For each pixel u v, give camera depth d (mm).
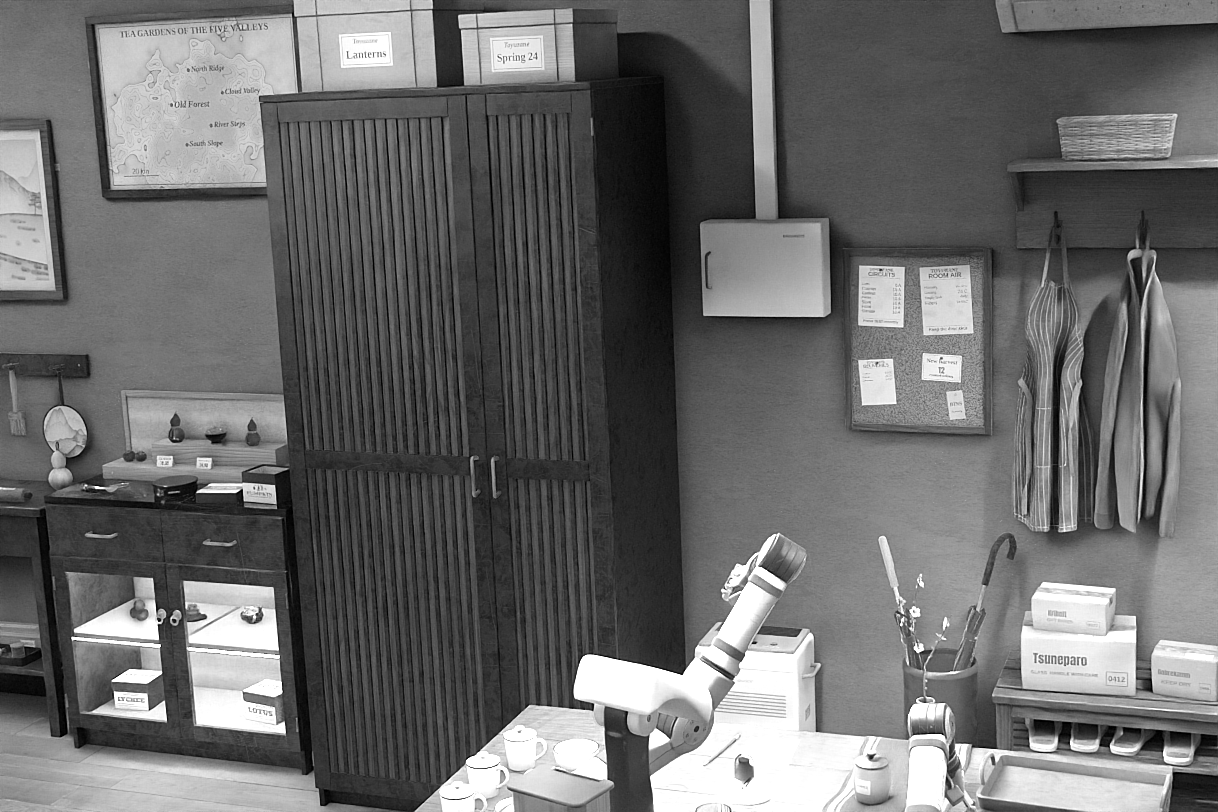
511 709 4926
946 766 2842
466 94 4636
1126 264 4688
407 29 4770
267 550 5344
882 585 5103
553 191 4589
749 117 4974
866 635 5150
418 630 4987
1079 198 4675
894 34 4787
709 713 2528
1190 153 4578
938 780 2793
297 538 5069
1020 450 4824
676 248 5127
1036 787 3375
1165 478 4639
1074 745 4669
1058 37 4638
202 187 5644
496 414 4765
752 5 4878
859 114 4863
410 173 4719
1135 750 4630
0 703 6237
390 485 4934
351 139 4761
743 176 5014
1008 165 4545
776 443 5134
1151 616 4845
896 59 4798
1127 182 4624
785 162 4963
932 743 2828
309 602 5096
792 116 4930
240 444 5732
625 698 2475
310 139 4808
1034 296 4729
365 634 5052
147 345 5848
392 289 4806
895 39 4789
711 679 2841
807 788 3432
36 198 5880
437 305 4766
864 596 5129
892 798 3367
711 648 2869
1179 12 4398
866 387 4989
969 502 4964
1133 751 4626
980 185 4784
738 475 5195
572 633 4821
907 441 4994
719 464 5209
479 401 4775
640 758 2526
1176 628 4827
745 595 2875
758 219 4991
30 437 6094
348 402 4923
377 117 4719
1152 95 4583
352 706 5116
